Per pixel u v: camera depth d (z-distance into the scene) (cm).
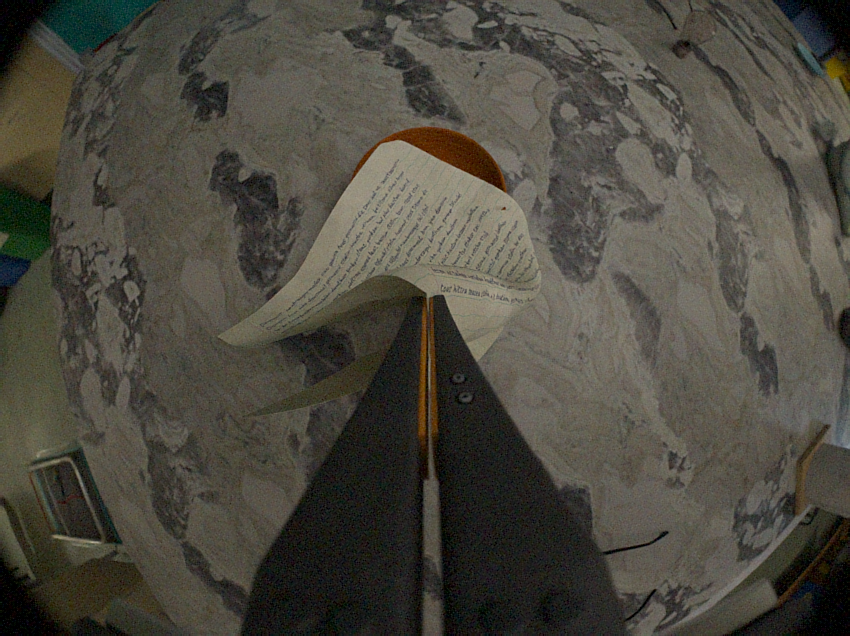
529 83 31.7
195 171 30.9
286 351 29.4
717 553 27.0
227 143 31.2
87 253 30.3
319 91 31.6
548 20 32.8
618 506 28.0
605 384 29.1
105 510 87.8
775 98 32.9
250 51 32.4
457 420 5.9
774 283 29.9
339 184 30.6
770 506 27.3
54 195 31.2
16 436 100.9
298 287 23.9
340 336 29.5
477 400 6.3
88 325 29.5
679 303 29.7
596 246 30.1
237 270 30.0
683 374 29.1
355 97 31.5
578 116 31.4
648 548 27.5
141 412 28.7
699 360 29.2
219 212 30.5
